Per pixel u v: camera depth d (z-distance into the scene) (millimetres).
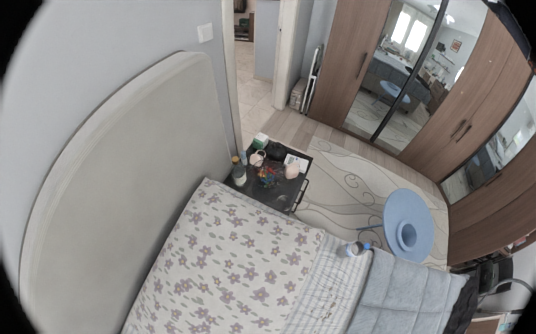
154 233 478
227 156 825
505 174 497
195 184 647
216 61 661
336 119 1841
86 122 210
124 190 315
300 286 398
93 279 208
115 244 304
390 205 959
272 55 2043
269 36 1806
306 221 1346
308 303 444
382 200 1488
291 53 1418
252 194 857
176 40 407
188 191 615
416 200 989
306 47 1756
